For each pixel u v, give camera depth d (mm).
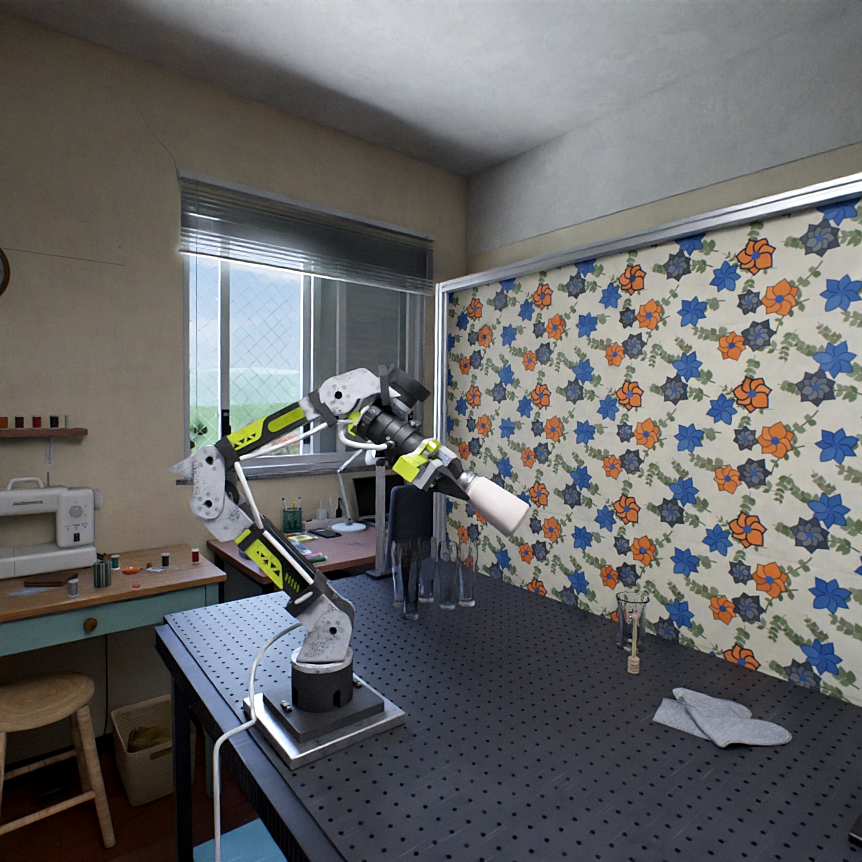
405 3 1692
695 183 2043
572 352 1329
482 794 678
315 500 2500
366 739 790
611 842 601
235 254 2192
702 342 1080
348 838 604
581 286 1305
